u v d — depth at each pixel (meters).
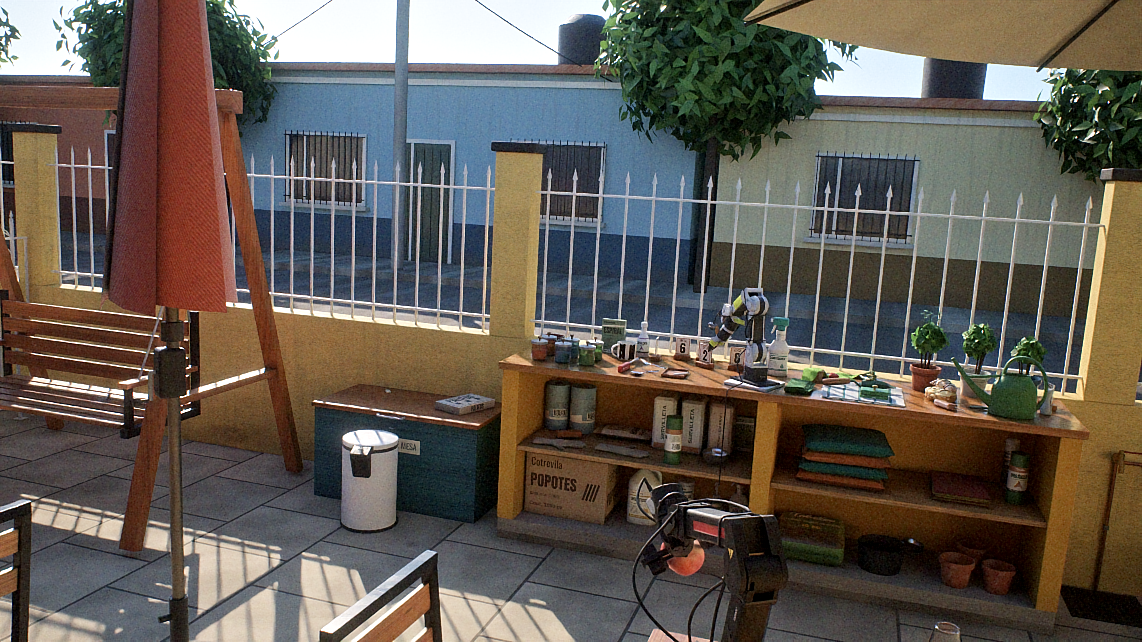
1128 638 3.572
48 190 5.654
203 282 2.567
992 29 2.550
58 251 5.693
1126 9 2.495
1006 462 3.897
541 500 4.308
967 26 2.509
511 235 4.649
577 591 3.758
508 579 3.836
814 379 4.010
